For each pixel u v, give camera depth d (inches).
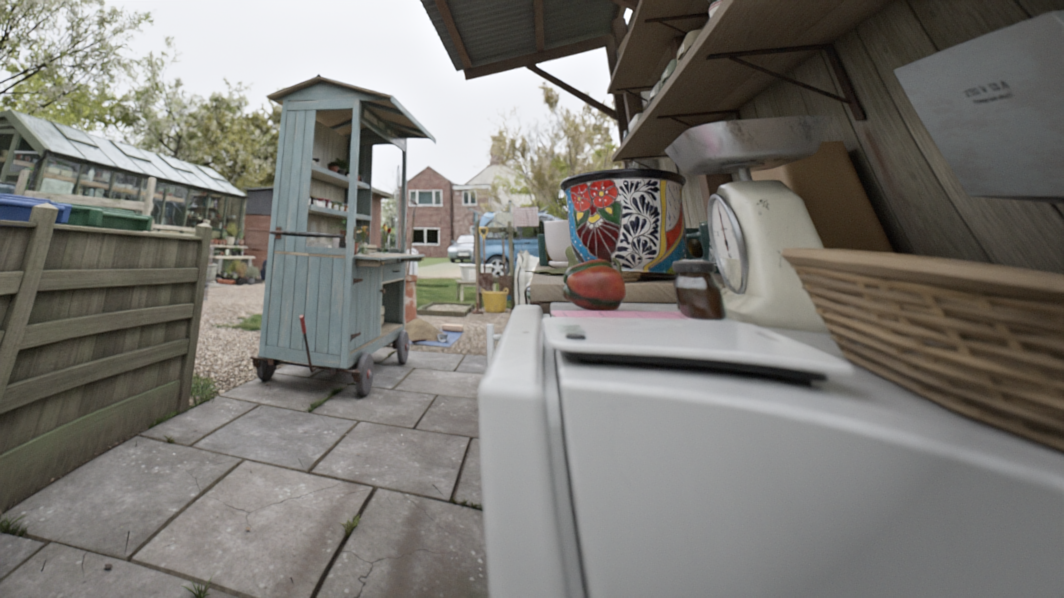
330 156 172.21
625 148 68.44
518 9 104.52
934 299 12.97
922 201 26.66
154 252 95.96
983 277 12.39
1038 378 11.94
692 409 12.10
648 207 33.81
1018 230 22.46
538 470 12.48
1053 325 11.97
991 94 18.87
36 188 258.43
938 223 25.98
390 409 101.67
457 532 59.90
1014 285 12.16
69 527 59.81
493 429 13.15
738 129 24.41
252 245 479.27
